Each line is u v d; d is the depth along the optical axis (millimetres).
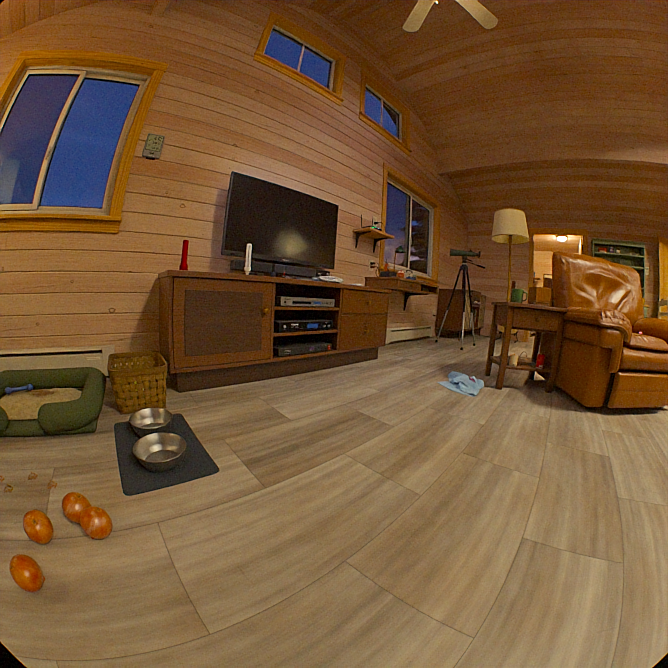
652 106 877
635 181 1882
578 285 1406
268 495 594
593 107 1557
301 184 1991
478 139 3045
